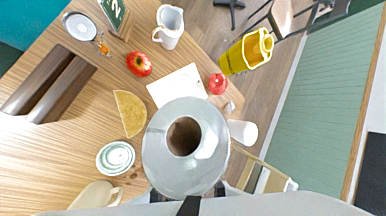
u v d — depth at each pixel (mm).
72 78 218
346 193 1033
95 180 282
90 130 270
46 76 203
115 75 285
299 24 2184
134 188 327
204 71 409
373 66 1266
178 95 366
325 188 1147
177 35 267
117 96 267
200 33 1182
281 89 2049
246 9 1474
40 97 211
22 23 320
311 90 1680
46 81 205
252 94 1666
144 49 312
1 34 317
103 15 265
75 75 220
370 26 1455
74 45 246
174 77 355
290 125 1694
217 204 56
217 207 54
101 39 245
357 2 1839
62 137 248
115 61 283
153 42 321
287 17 1164
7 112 185
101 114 278
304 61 1991
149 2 309
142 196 83
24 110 198
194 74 388
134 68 258
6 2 303
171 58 349
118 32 265
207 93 423
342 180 1085
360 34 1503
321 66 1720
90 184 269
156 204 59
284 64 2033
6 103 184
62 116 246
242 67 1045
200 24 1174
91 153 274
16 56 377
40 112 202
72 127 255
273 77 1896
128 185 319
